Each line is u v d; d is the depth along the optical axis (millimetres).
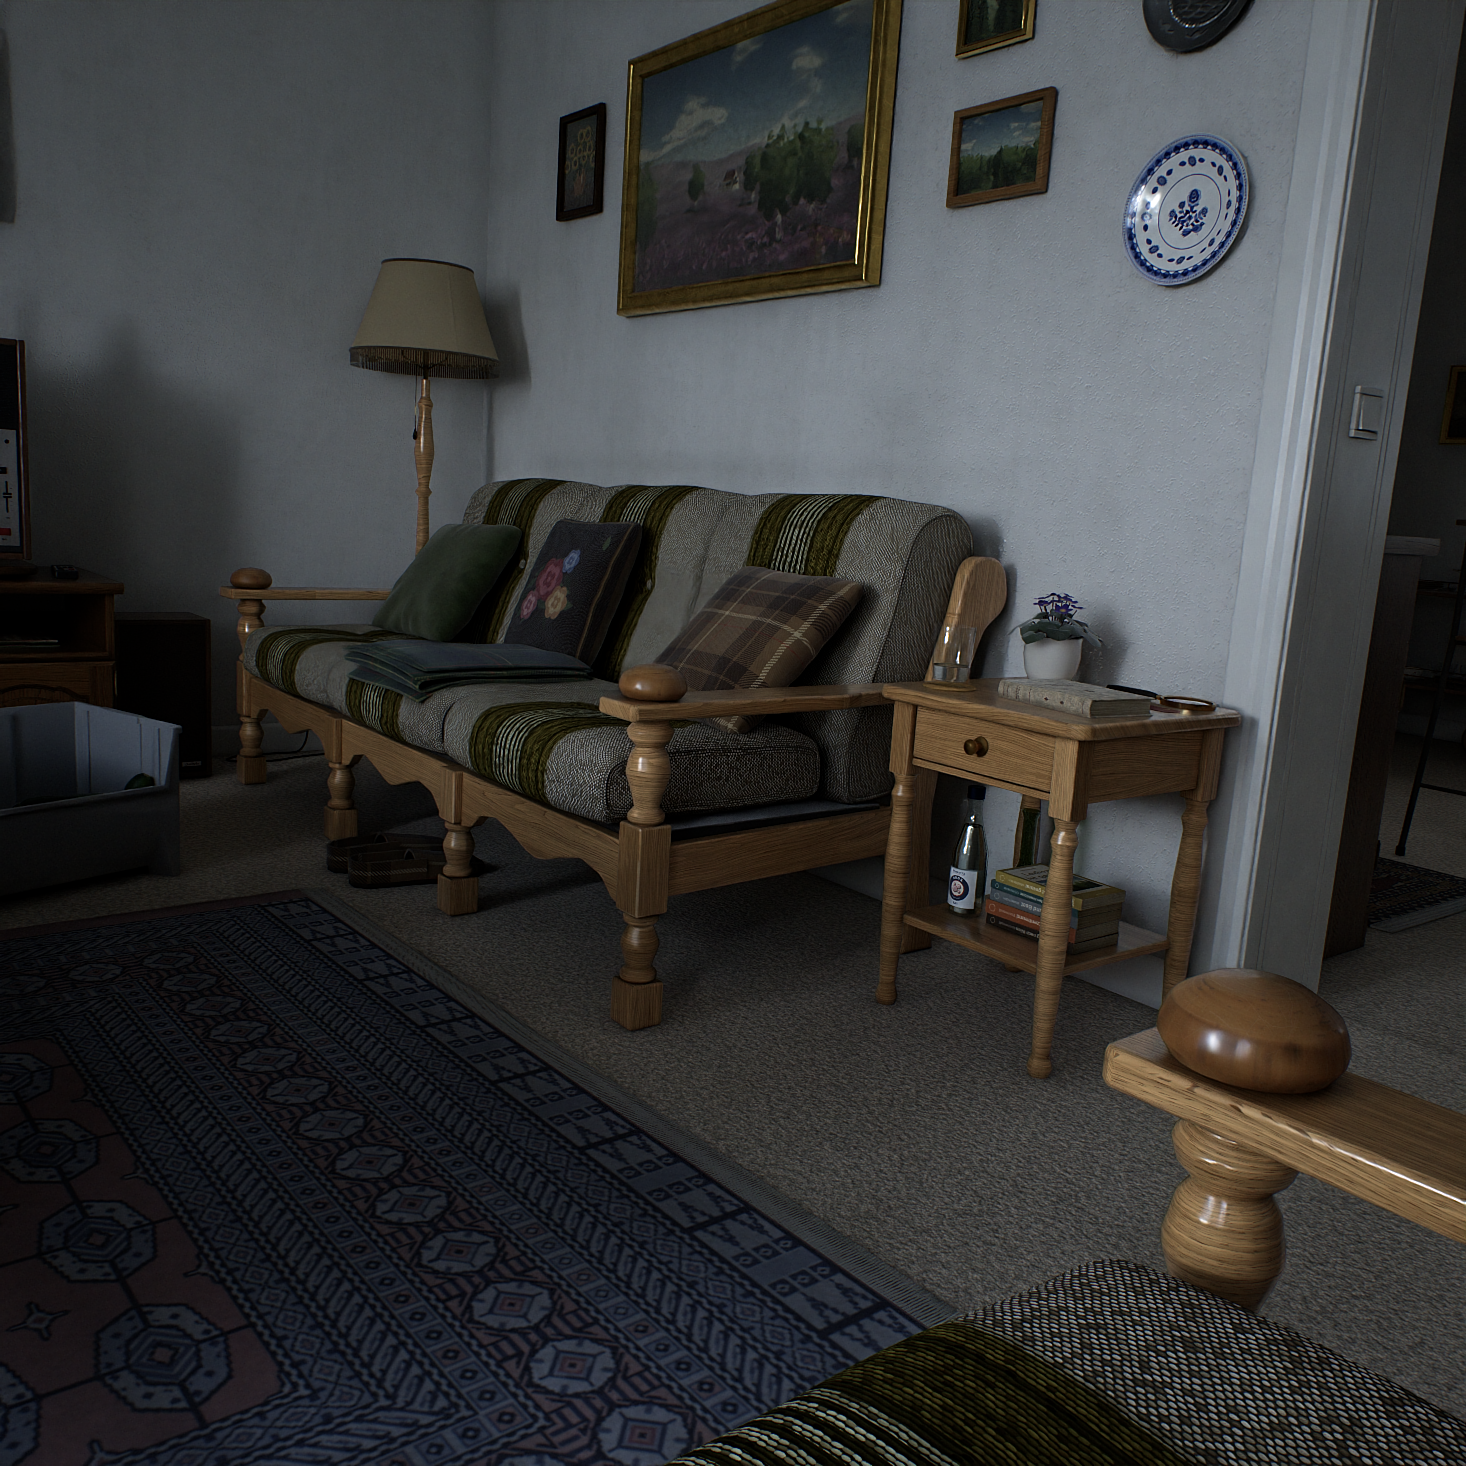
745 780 2274
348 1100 1793
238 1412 1186
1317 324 2041
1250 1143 724
